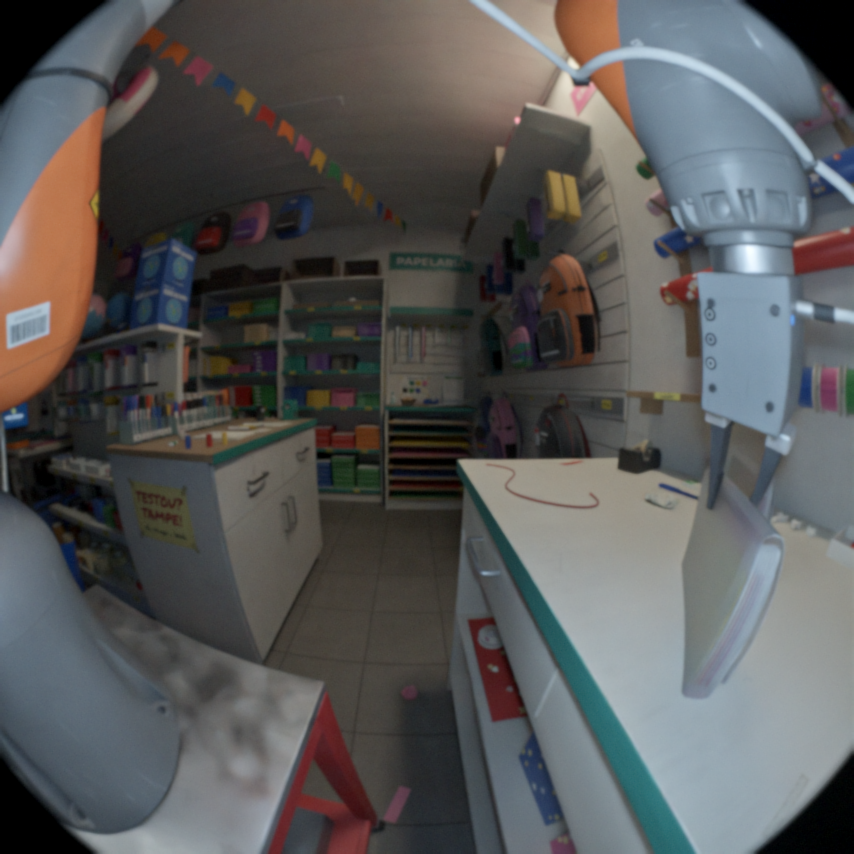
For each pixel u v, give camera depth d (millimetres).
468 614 810
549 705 206
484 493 513
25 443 805
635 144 546
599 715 113
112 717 62
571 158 951
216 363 2597
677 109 50
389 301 2969
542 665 243
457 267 2941
